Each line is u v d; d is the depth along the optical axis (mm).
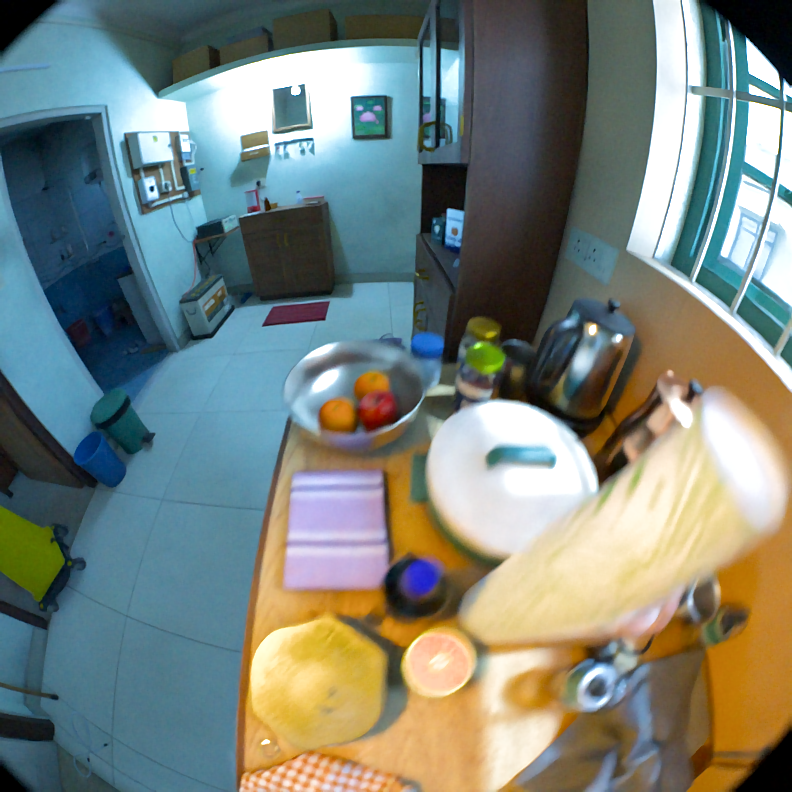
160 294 1761
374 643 248
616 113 274
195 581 916
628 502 87
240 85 1321
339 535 350
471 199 558
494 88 356
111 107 682
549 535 140
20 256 563
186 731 479
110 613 735
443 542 357
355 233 2460
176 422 1528
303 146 1817
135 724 426
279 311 2422
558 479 305
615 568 85
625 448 312
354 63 1296
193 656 703
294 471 439
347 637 245
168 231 1709
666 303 336
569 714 176
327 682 210
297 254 2291
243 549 1032
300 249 2268
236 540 1058
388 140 1832
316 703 193
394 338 2033
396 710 212
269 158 1879
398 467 442
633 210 353
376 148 1885
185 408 1610
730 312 245
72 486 1134
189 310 2005
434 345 509
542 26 205
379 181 2105
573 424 470
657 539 68
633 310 423
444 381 579
